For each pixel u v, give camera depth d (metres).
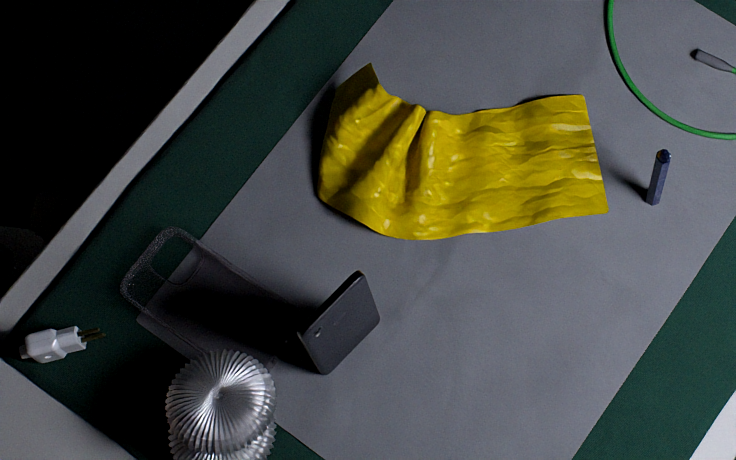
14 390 1.258
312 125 1.347
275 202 1.319
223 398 1.180
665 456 1.232
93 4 2.222
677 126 1.340
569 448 1.235
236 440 1.169
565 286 1.288
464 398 1.251
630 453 1.233
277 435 1.241
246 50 1.378
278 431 1.242
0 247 1.752
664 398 1.251
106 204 1.321
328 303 1.131
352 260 1.298
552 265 1.295
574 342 1.269
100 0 2.225
